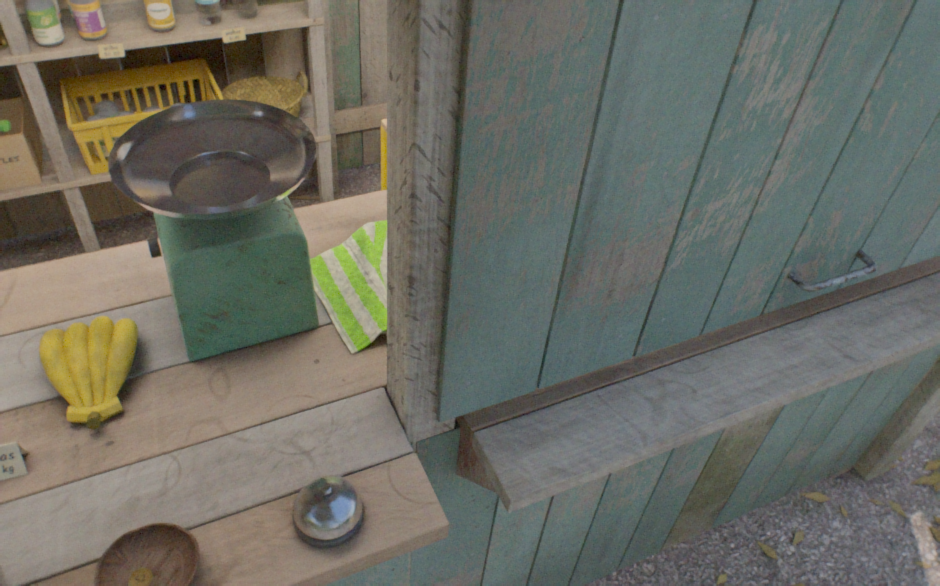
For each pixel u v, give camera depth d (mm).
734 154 921
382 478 982
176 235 996
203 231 1002
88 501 932
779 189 1015
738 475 1777
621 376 1135
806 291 1250
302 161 1013
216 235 998
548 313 977
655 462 1509
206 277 1006
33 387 1050
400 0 664
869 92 961
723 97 846
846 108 957
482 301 902
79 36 2009
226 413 1040
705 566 1930
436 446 1108
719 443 1587
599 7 689
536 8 661
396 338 970
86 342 1046
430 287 872
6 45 1948
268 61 2570
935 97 1027
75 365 1016
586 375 1132
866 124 1000
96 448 987
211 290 1024
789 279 1197
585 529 1590
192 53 2442
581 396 1103
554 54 703
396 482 979
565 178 821
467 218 798
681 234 986
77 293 1185
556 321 998
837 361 1188
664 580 1895
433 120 715
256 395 1066
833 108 945
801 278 1169
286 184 983
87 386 1014
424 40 653
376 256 1258
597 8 689
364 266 1231
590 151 813
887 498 2113
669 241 986
